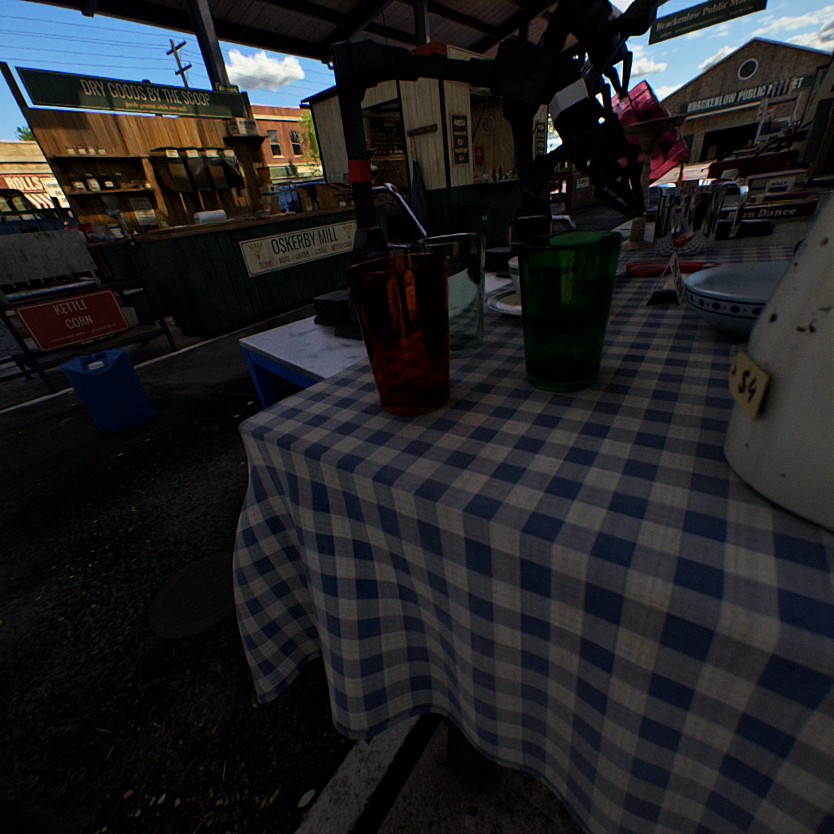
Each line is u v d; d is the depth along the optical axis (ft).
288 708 2.801
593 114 1.877
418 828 2.200
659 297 1.622
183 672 3.120
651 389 0.979
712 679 0.546
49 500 5.442
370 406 1.082
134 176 14.949
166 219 15.197
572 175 30.910
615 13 44.057
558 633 0.689
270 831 2.264
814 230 0.541
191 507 4.935
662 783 0.682
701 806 0.665
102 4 22.505
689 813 0.685
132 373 7.006
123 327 10.064
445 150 18.164
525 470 0.768
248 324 12.722
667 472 0.713
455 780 2.354
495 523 0.658
